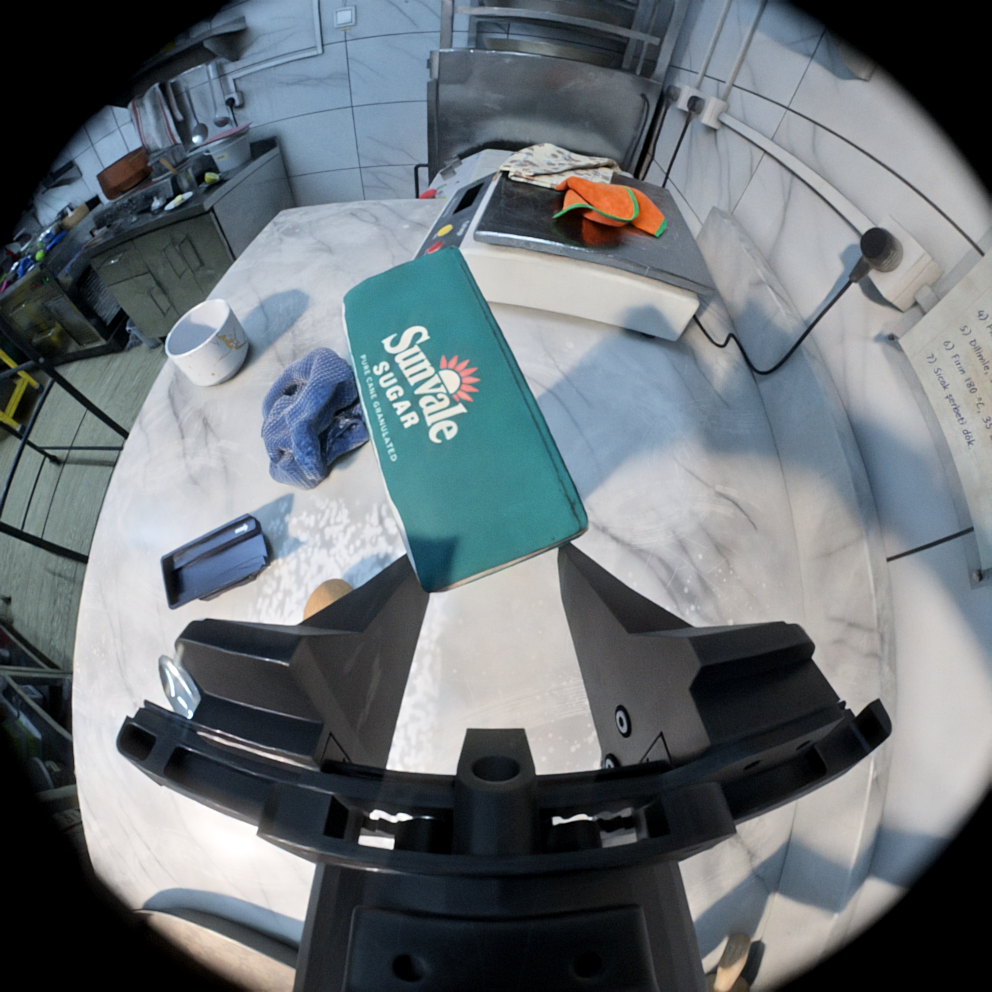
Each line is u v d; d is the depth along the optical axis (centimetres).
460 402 8.0
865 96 11.2
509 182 33.5
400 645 9.0
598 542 29.3
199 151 79.4
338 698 5.7
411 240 42.8
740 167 38.6
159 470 26.9
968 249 9.5
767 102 26.4
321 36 50.4
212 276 99.7
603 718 8.2
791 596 29.1
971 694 9.8
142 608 21.8
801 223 29.8
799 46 14.4
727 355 40.5
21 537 39.9
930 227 12.5
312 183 113.6
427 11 49.3
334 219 44.8
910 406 19.7
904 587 19.5
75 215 62.8
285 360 33.1
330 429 27.8
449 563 7.4
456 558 7.4
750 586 29.1
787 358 32.1
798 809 19.9
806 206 27.9
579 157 37.4
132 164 55.3
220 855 14.5
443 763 21.7
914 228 14.3
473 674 24.5
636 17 46.0
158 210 68.0
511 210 30.3
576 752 22.8
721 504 32.0
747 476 33.6
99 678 17.9
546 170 33.5
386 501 28.7
